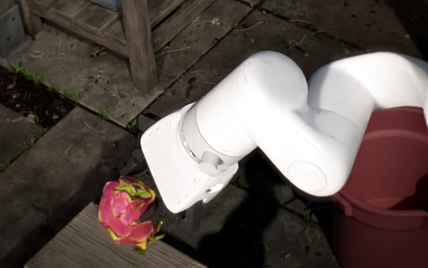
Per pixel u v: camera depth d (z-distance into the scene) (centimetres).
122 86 280.1
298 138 94.2
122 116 270.7
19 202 249.2
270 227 237.8
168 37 277.5
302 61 283.1
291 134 94.3
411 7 298.2
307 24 294.8
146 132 111.8
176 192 108.3
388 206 238.9
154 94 276.7
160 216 113.4
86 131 267.5
